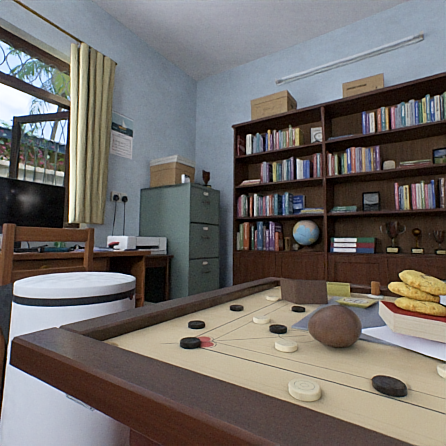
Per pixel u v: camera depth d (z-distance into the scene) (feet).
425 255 6.540
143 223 9.040
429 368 1.175
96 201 7.452
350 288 2.931
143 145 9.461
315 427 0.672
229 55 10.358
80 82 7.253
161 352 1.301
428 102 6.870
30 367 1.169
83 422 2.492
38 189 5.889
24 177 8.176
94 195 7.410
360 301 2.283
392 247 7.137
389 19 8.264
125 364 1.000
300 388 0.939
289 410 0.736
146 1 8.104
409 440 0.749
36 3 6.898
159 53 10.264
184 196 8.210
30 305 2.505
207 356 1.261
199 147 11.695
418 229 7.026
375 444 0.623
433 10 7.720
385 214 7.354
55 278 2.810
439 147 7.331
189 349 1.341
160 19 8.735
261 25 8.917
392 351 1.346
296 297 2.358
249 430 0.657
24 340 1.239
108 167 8.315
